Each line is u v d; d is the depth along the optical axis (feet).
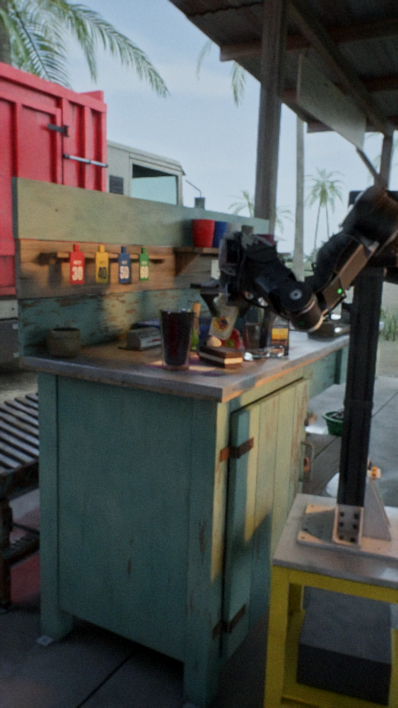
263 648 5.413
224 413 4.333
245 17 11.316
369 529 4.272
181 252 6.844
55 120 15.140
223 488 4.470
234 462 4.468
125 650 5.325
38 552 7.004
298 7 9.559
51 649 5.308
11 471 5.635
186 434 4.409
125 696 4.779
